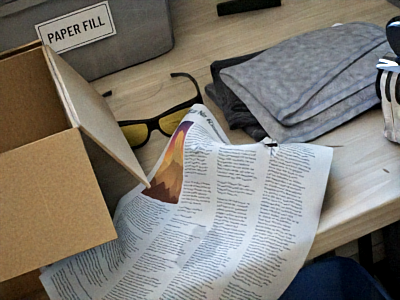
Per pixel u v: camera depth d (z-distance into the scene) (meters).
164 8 1.009
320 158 0.713
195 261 0.683
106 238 0.609
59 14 0.950
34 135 0.828
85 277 0.662
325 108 0.814
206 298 0.663
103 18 0.974
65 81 0.711
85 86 0.785
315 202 0.697
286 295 1.302
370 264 1.740
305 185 0.702
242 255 0.677
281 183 0.702
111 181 0.817
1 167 0.603
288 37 1.014
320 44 0.886
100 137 0.654
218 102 0.897
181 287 0.660
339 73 0.838
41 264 0.598
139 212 0.749
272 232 0.686
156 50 1.032
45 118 0.823
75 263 0.654
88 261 0.664
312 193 0.700
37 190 0.605
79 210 0.608
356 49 0.862
